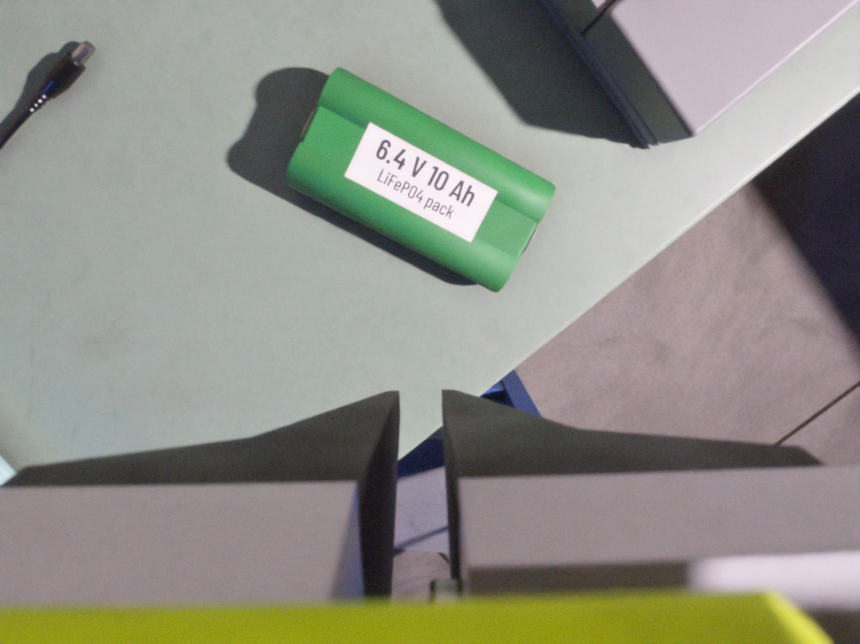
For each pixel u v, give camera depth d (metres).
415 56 0.232
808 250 1.015
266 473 0.053
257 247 0.249
